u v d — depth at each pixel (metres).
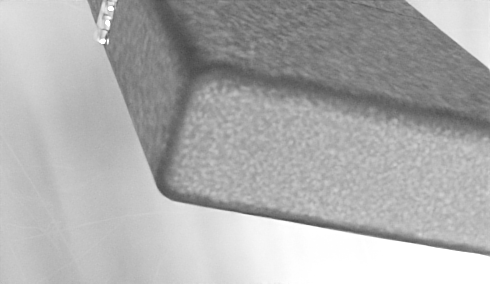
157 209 0.156
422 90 0.098
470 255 0.172
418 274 0.171
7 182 0.149
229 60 0.089
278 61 0.093
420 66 0.106
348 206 0.095
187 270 0.161
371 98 0.092
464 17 0.155
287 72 0.091
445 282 0.173
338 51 0.102
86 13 0.142
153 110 0.095
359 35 0.111
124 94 0.106
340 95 0.091
